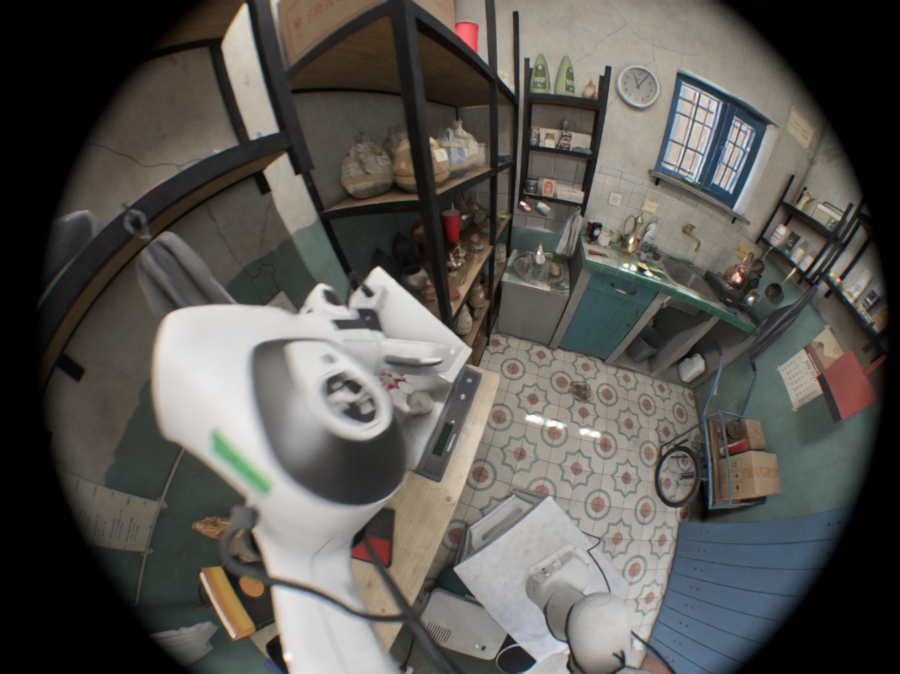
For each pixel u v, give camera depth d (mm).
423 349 218
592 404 1277
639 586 460
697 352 1157
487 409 533
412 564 300
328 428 66
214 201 190
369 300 231
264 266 361
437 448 447
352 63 179
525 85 551
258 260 340
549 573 327
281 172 301
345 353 115
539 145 858
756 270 484
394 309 297
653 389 1263
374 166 392
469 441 483
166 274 89
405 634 389
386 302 287
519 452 1144
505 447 1172
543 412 1289
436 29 124
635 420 1147
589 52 341
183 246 94
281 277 416
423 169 295
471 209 1171
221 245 242
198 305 134
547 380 1434
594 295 1075
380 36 118
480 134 957
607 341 1286
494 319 1681
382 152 393
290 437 57
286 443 56
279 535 57
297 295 480
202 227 188
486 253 921
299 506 51
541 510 492
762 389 477
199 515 176
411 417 477
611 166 808
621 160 750
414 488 415
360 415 86
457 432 479
